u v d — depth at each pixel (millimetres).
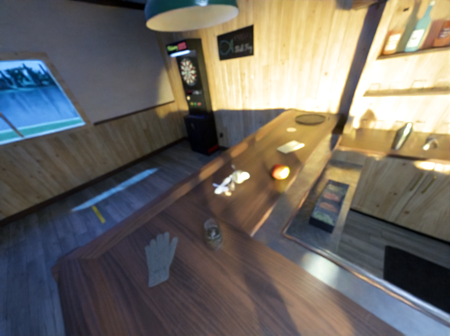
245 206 999
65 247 2237
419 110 1705
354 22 1691
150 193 2966
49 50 2605
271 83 2489
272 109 2683
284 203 1014
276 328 545
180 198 1137
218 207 1021
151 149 4206
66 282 732
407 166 1521
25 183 2792
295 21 1977
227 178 1222
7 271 2081
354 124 2068
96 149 3338
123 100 3448
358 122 2034
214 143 3860
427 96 1636
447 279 1472
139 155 4019
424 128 1744
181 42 2767
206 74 3144
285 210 969
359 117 2005
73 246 2230
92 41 2903
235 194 1099
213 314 593
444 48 1343
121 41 3181
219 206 1027
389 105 1807
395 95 1599
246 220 912
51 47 2612
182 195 1160
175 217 997
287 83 2347
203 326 571
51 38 2593
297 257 741
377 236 1818
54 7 2550
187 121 3709
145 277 728
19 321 1628
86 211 2785
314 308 574
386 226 1901
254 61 2492
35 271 2021
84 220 2611
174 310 618
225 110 3344
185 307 620
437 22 1432
